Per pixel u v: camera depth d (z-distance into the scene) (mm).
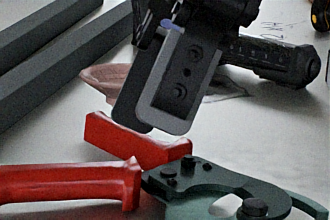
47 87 1016
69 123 934
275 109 1015
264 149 877
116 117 390
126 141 801
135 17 1292
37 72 990
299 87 1105
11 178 689
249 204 659
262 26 1496
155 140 785
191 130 927
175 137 903
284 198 695
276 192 705
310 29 1487
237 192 708
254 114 992
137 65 392
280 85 1117
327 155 867
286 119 979
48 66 1019
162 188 707
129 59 1226
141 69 392
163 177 717
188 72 304
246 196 699
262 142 898
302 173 815
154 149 774
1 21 1451
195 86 301
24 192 692
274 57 1111
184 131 307
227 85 1111
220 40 301
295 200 712
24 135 890
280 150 876
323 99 1064
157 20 388
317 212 690
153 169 732
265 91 1090
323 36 1434
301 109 1019
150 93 305
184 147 774
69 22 1416
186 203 685
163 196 716
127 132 801
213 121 961
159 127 305
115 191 712
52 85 1034
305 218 715
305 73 1078
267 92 1086
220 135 915
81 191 706
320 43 1380
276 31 1459
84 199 718
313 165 837
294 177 804
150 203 732
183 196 694
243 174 736
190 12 301
